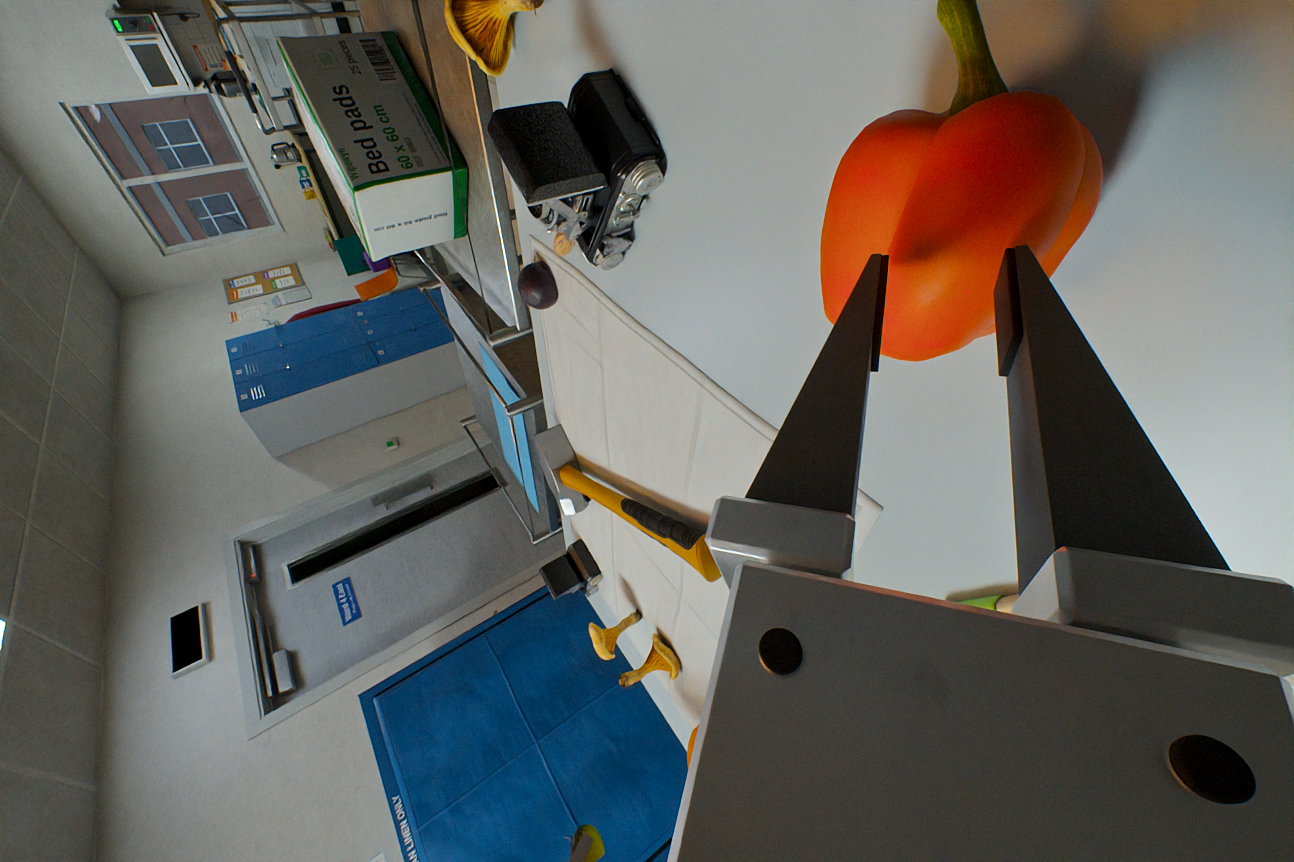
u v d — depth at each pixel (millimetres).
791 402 327
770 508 99
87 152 4222
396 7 648
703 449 442
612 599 933
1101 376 101
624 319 468
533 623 2091
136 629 2655
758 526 98
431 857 1569
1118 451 90
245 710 2388
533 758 1750
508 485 3502
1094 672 61
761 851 61
